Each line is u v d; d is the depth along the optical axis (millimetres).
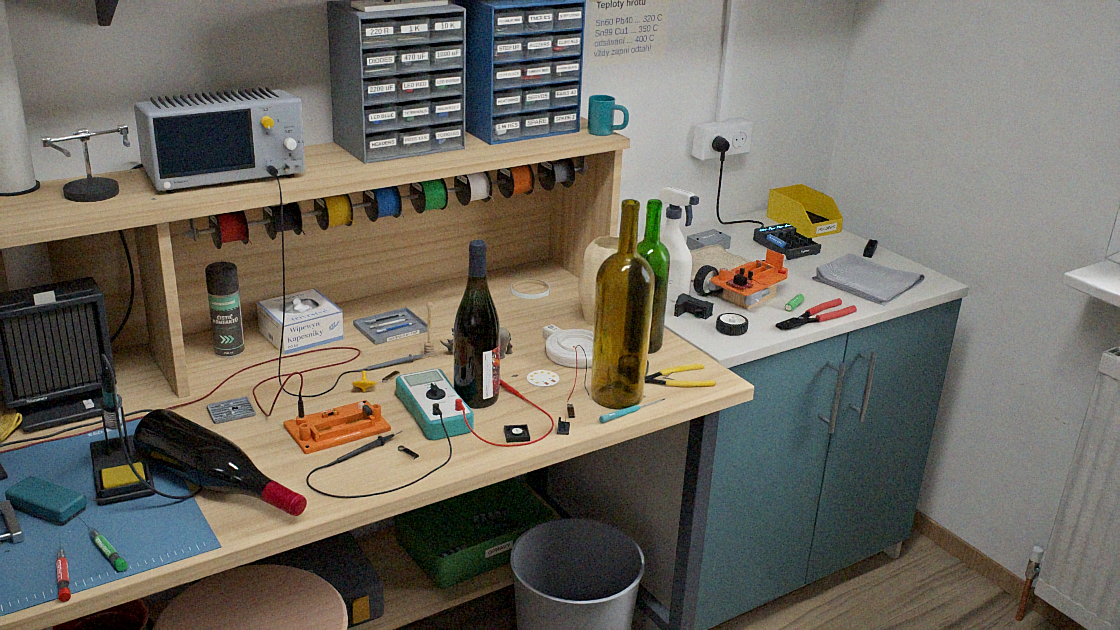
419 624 2546
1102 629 2396
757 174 2818
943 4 2551
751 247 2635
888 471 2618
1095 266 2300
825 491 2505
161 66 1915
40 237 1653
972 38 2504
